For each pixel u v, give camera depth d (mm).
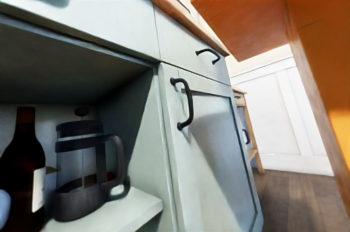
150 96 307
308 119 1064
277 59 1192
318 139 1023
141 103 333
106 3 225
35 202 218
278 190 884
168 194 256
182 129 291
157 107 287
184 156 280
